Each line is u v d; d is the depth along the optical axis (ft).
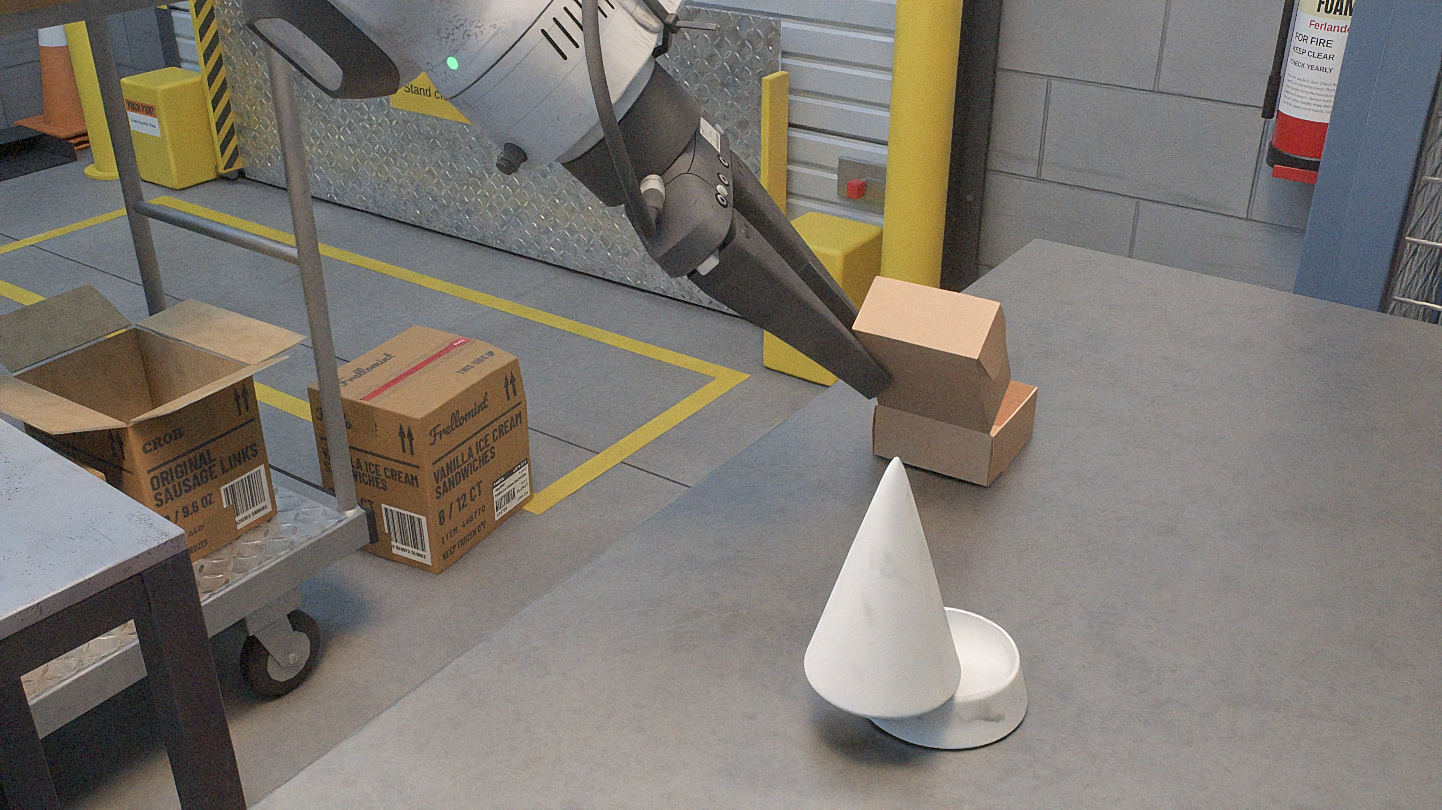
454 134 11.002
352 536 6.188
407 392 6.951
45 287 10.636
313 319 5.717
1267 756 1.684
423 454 6.804
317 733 6.072
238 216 12.068
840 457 2.344
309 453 8.306
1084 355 2.701
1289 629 1.912
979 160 8.863
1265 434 2.413
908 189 7.973
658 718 1.749
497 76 1.787
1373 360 2.678
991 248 9.123
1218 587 2.002
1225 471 2.299
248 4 1.950
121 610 2.999
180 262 11.096
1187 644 1.882
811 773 1.660
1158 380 2.602
